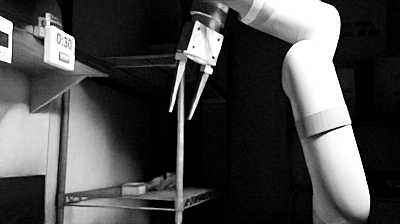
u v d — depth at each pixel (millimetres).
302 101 655
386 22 2990
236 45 3274
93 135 1636
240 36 3271
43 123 1332
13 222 1169
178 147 1286
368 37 3011
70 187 1480
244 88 3227
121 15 1897
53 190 1383
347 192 628
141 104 2119
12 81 1200
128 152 1959
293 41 787
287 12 765
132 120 2006
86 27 1593
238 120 3219
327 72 653
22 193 1201
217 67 3303
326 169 636
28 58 1057
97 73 1210
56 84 1247
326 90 647
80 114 1543
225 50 3296
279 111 3138
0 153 1155
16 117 1214
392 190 2501
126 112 1938
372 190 2668
